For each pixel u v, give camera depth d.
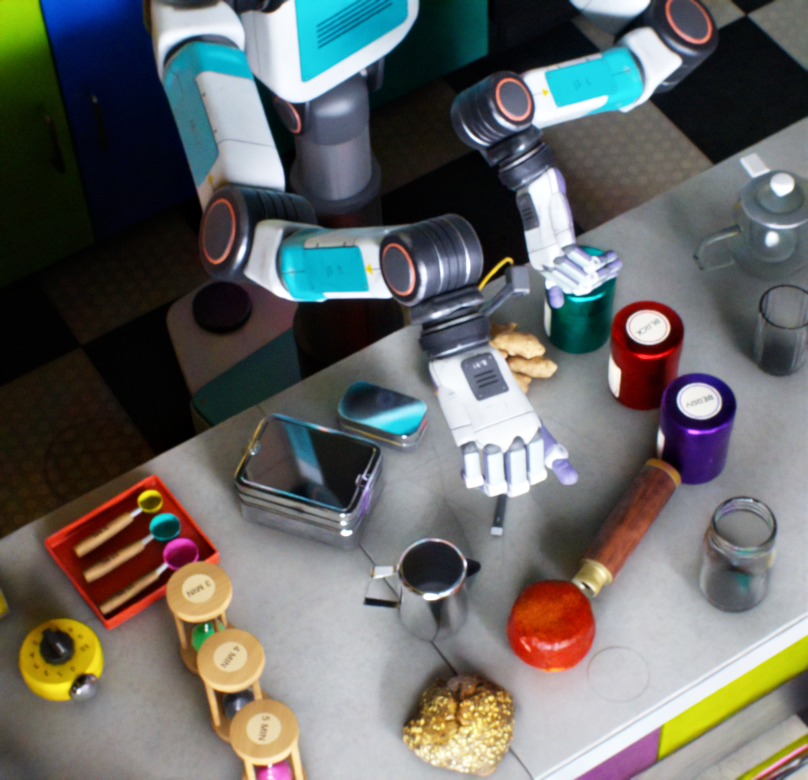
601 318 2.371
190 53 2.151
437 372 1.791
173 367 3.581
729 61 3.979
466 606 2.182
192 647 2.187
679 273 2.484
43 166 3.435
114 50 3.338
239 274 2.034
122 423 3.513
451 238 1.782
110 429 3.507
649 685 2.154
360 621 2.211
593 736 2.121
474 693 2.114
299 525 2.254
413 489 2.310
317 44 2.384
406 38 3.728
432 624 2.161
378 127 3.906
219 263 2.040
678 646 2.180
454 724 2.091
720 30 4.031
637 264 2.494
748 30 4.028
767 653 2.203
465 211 3.773
